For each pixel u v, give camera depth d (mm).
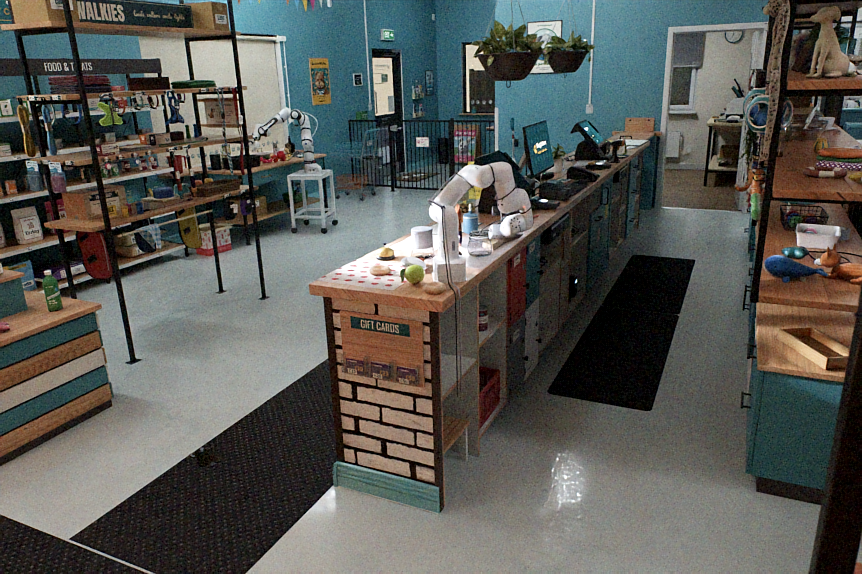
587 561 2373
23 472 3022
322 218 7293
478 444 3013
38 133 3900
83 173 5655
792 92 2221
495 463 2979
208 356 4216
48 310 3337
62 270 5451
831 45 2262
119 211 4227
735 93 10108
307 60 8769
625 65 7815
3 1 5161
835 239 2893
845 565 485
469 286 2532
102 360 3509
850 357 456
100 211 4101
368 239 7047
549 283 4165
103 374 3524
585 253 4811
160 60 6668
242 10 7568
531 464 2963
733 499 2684
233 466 3013
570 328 4487
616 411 3394
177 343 4439
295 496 2785
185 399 3661
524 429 3252
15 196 4960
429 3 11822
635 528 2534
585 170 4626
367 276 2608
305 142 7150
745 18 7157
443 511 2666
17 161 5403
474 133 12060
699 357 3985
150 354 4275
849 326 2899
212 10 4542
